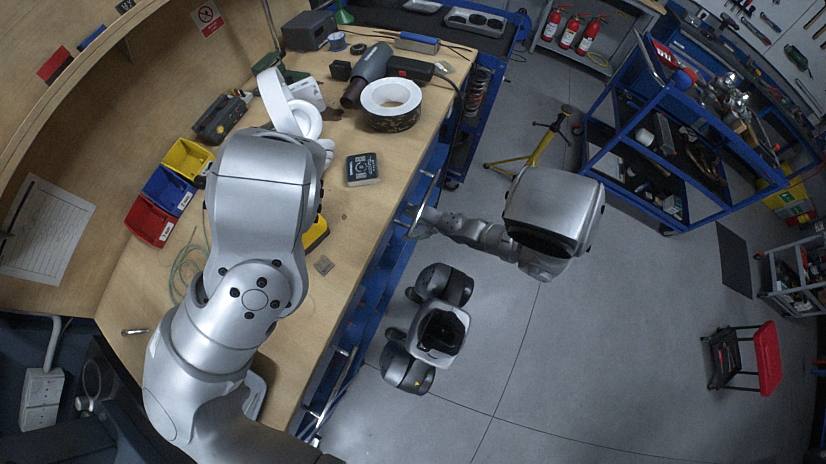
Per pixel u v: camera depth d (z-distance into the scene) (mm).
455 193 1414
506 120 1611
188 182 441
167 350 100
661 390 941
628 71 1646
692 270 1175
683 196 1187
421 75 471
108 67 235
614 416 934
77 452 163
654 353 1026
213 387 110
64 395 270
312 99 444
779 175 484
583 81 1812
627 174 1253
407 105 417
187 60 373
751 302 1024
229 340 107
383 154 438
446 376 1085
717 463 657
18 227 165
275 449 118
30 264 192
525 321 1156
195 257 381
